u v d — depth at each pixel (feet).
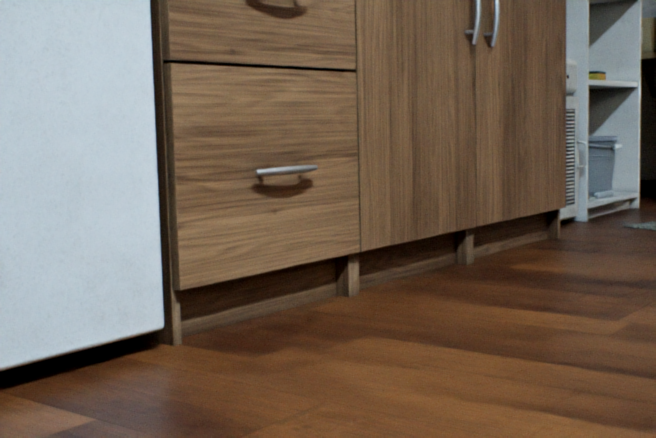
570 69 8.796
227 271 4.565
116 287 4.033
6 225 3.585
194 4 4.307
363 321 4.819
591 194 10.073
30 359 3.700
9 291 3.609
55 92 3.737
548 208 7.577
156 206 4.197
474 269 6.408
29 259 3.675
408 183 5.856
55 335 3.790
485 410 3.296
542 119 7.408
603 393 3.465
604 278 5.927
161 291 4.246
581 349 4.129
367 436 3.053
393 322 4.778
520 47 7.037
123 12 3.996
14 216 3.612
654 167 12.087
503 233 7.283
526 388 3.553
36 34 3.654
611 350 4.099
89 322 3.925
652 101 12.006
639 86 10.242
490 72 6.668
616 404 3.329
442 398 3.450
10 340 3.622
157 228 4.207
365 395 3.512
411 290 5.669
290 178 4.921
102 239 3.960
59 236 3.784
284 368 3.928
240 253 4.635
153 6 4.230
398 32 5.688
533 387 3.564
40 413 3.385
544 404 3.349
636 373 3.723
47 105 3.710
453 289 5.669
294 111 4.923
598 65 10.494
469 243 6.646
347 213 5.347
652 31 11.022
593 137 9.945
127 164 4.051
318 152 5.104
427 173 6.035
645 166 12.159
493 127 6.743
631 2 10.192
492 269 6.389
